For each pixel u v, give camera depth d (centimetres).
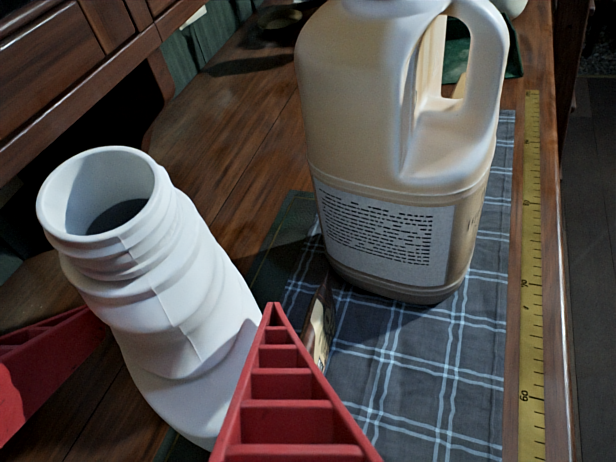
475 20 21.9
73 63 26.0
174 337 11.4
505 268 38.2
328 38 23.0
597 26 208.0
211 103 65.9
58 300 43.8
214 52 77.0
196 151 57.9
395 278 34.0
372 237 31.5
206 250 10.7
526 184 44.7
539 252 38.9
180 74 69.1
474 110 25.3
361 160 26.7
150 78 33.4
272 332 11.4
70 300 43.6
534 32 65.2
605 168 166.7
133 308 9.8
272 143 56.5
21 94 23.3
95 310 10.1
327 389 8.1
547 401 30.6
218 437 6.6
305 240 44.0
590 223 150.4
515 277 37.6
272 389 8.9
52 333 11.3
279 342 11.5
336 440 7.5
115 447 33.0
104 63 28.2
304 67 24.6
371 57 21.9
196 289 10.2
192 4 35.6
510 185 44.9
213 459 6.1
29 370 10.4
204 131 60.9
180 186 53.3
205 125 61.9
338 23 22.8
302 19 81.9
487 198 44.1
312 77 24.5
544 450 28.6
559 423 29.5
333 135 26.5
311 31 24.1
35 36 23.6
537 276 37.3
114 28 28.4
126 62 29.8
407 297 35.5
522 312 35.3
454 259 31.4
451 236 29.3
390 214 28.9
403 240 30.2
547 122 50.8
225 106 64.7
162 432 33.2
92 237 8.3
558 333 33.7
